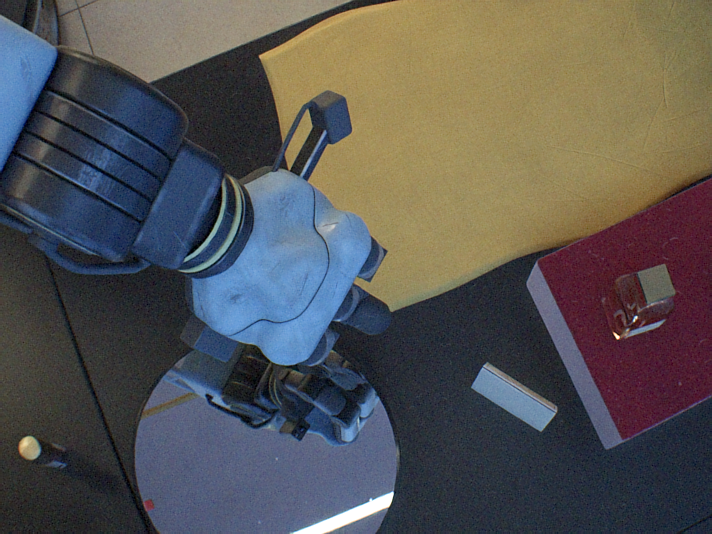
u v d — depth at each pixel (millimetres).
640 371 847
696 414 913
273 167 630
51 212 486
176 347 925
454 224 970
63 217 488
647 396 840
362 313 752
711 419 911
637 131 1005
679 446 902
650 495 887
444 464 895
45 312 932
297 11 1660
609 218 975
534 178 987
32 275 944
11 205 489
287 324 602
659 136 1003
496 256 959
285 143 632
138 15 1654
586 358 851
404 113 1007
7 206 504
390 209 974
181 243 558
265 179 624
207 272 585
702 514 880
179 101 1007
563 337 889
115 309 935
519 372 925
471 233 968
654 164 993
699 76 1027
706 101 1018
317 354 626
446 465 894
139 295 941
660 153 997
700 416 912
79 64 502
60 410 900
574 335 857
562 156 995
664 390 841
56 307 934
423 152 994
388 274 953
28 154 493
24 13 1418
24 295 937
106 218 501
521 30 1040
